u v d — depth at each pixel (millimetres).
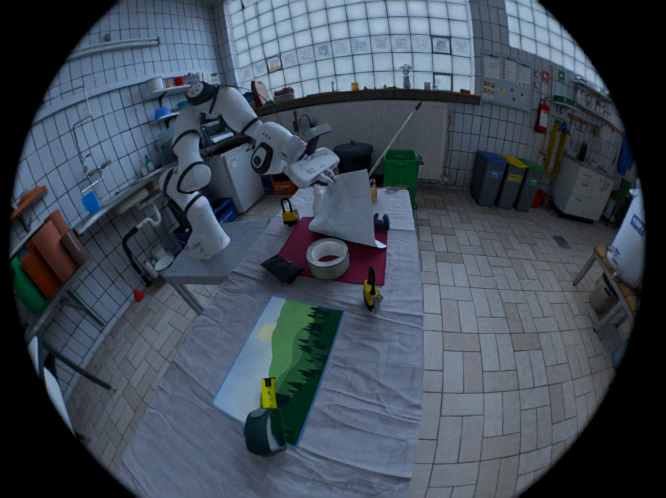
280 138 564
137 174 1460
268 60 2082
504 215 1809
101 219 1142
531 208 1848
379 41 1626
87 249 1011
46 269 457
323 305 421
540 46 779
